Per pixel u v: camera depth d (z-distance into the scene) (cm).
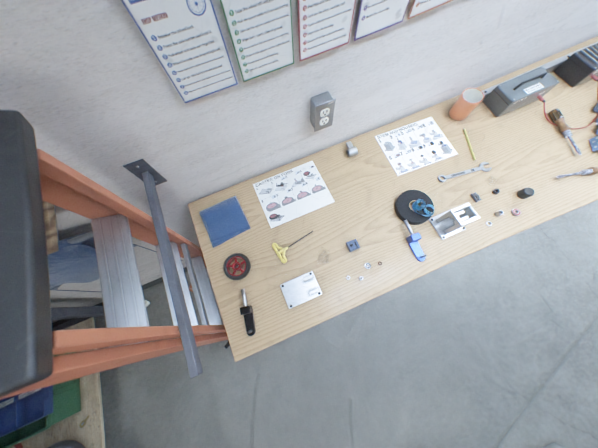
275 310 83.0
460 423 139.8
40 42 41.9
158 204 72.4
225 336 106.4
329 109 76.4
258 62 56.0
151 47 45.6
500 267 165.6
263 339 80.2
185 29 45.2
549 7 85.2
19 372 24.3
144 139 64.8
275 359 154.7
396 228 90.0
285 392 148.6
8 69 43.5
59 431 130.1
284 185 98.3
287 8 48.9
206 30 46.6
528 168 94.9
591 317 153.9
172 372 155.7
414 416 141.6
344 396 146.3
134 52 47.4
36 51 42.7
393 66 78.0
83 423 130.1
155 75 52.2
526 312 156.1
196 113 64.1
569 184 91.9
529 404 141.4
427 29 70.9
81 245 84.5
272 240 91.1
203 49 49.2
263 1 46.3
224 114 67.9
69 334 31.2
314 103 74.2
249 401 148.2
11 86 45.6
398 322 157.8
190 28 45.4
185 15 43.5
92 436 128.4
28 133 36.4
